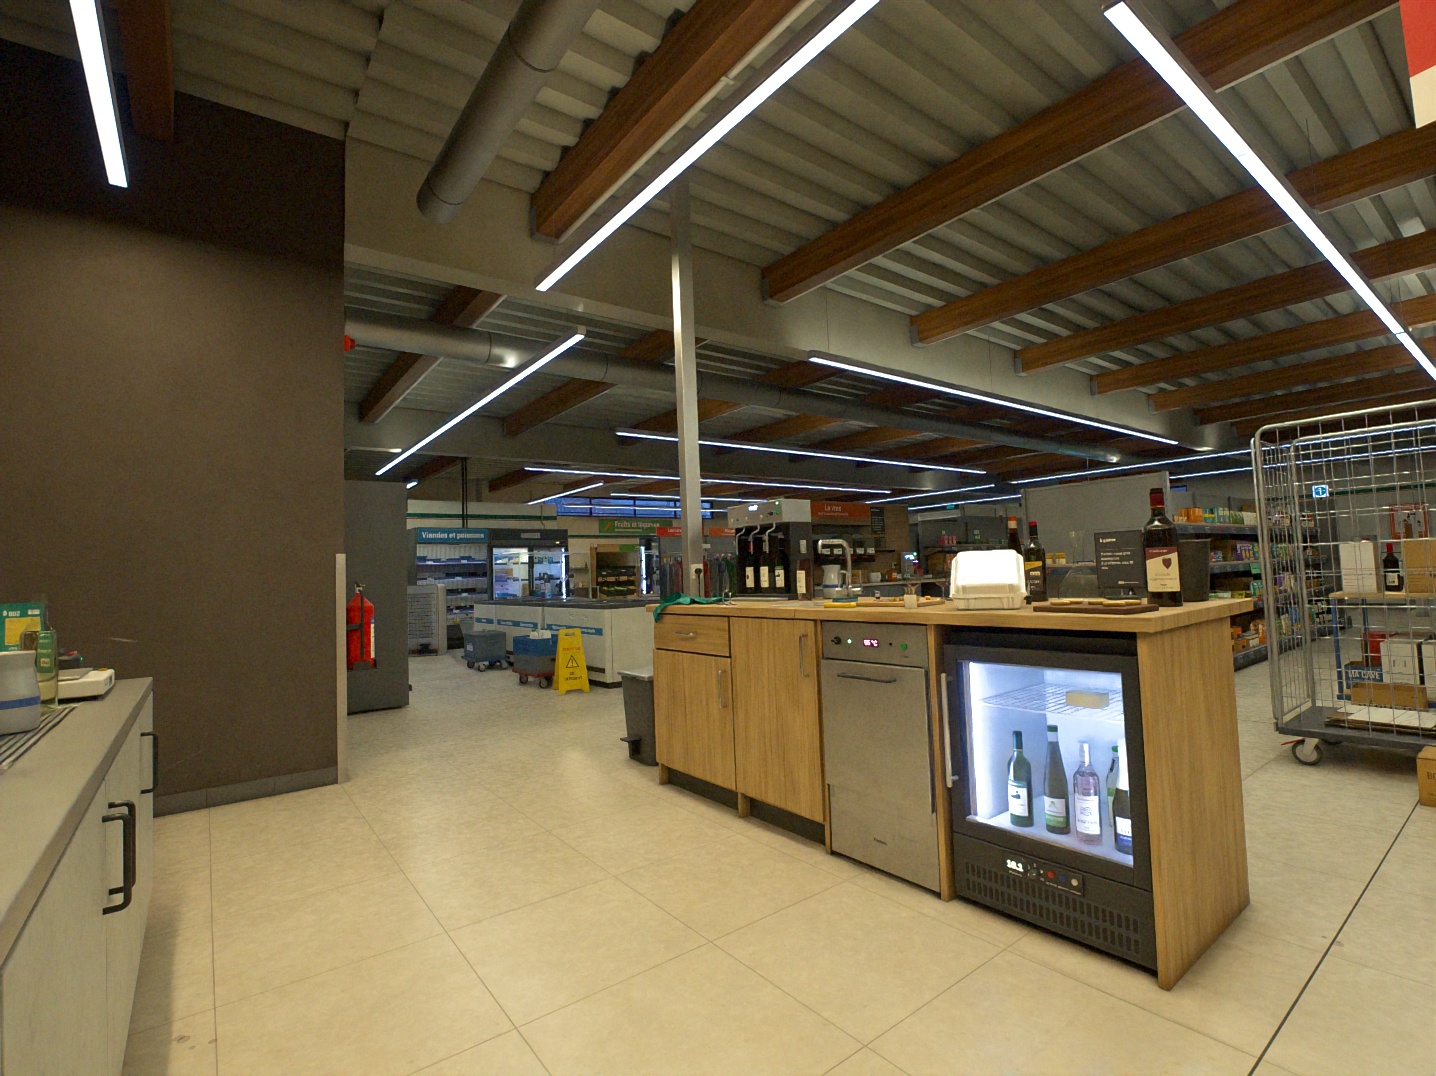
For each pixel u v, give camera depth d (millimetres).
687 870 2522
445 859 2700
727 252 5707
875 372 6619
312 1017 1718
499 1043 1601
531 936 2089
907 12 3392
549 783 3670
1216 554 6678
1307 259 6326
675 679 3431
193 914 2290
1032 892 1990
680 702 3395
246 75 3490
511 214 4656
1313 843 2495
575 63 3522
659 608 3505
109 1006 1218
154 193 3475
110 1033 1223
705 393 7793
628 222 5155
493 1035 1631
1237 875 2037
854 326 6788
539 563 12510
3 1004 584
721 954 1951
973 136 4416
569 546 19426
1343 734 3245
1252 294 6676
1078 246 6034
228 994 1824
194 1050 1599
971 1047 1525
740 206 4991
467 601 12245
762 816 2999
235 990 1842
